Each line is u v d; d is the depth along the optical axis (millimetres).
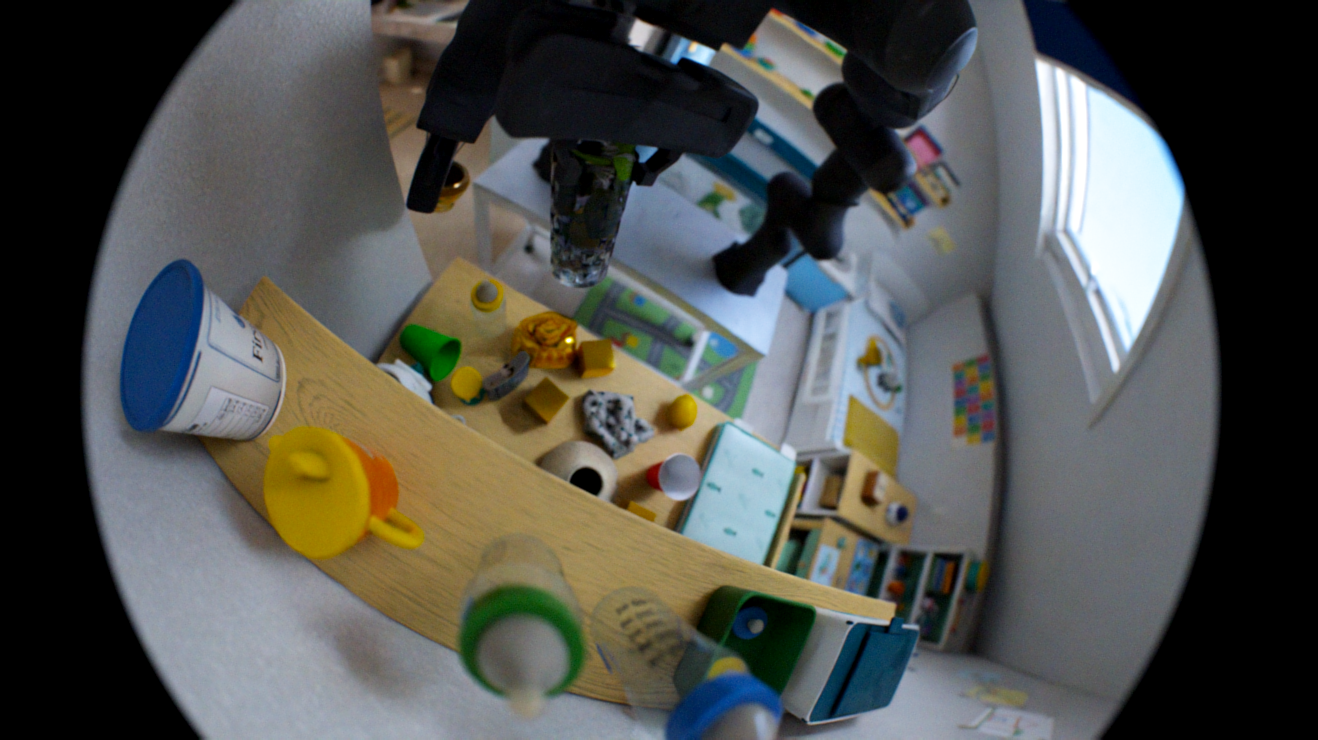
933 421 1673
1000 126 703
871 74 212
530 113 150
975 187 1117
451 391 559
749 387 1899
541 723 146
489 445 230
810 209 665
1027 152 563
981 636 820
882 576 1455
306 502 112
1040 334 832
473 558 205
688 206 1028
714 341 1881
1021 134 547
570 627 115
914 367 2005
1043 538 606
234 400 108
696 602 257
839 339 1790
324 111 154
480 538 211
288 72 81
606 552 242
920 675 462
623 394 682
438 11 886
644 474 660
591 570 234
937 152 1089
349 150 224
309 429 121
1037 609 469
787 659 230
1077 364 526
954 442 1463
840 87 335
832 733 207
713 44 133
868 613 328
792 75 1185
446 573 194
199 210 75
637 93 168
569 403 638
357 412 194
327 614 119
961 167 1086
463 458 220
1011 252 1064
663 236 955
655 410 700
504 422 585
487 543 212
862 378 1748
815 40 887
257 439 148
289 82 90
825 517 1305
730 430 706
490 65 191
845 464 1507
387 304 500
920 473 1603
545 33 108
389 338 564
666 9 99
